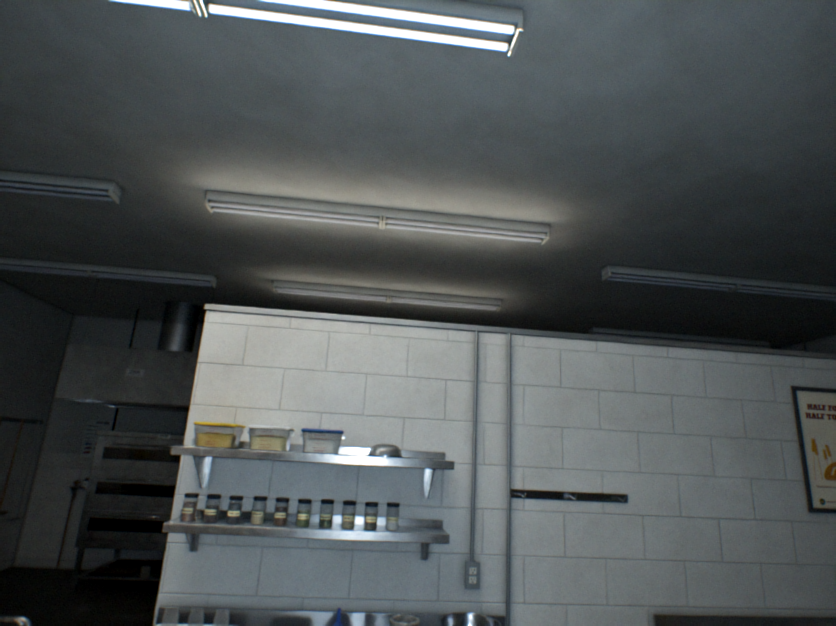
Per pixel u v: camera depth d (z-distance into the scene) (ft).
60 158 10.116
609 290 16.117
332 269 15.603
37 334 20.896
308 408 8.001
